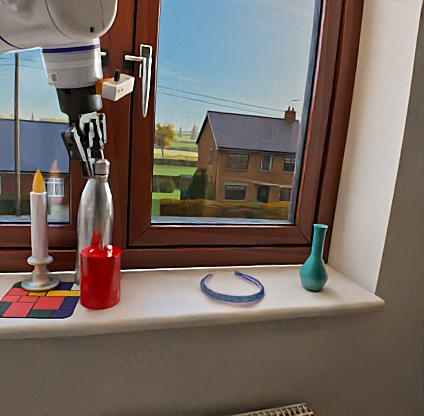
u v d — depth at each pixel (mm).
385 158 789
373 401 900
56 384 641
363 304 762
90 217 679
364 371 863
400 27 741
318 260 791
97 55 584
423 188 788
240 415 735
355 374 856
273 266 939
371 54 832
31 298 653
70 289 705
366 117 850
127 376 679
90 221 680
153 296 708
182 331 691
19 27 390
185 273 839
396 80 757
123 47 722
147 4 727
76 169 759
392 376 899
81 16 368
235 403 768
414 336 889
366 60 849
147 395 701
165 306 671
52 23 363
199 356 715
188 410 737
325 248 978
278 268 927
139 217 821
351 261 895
